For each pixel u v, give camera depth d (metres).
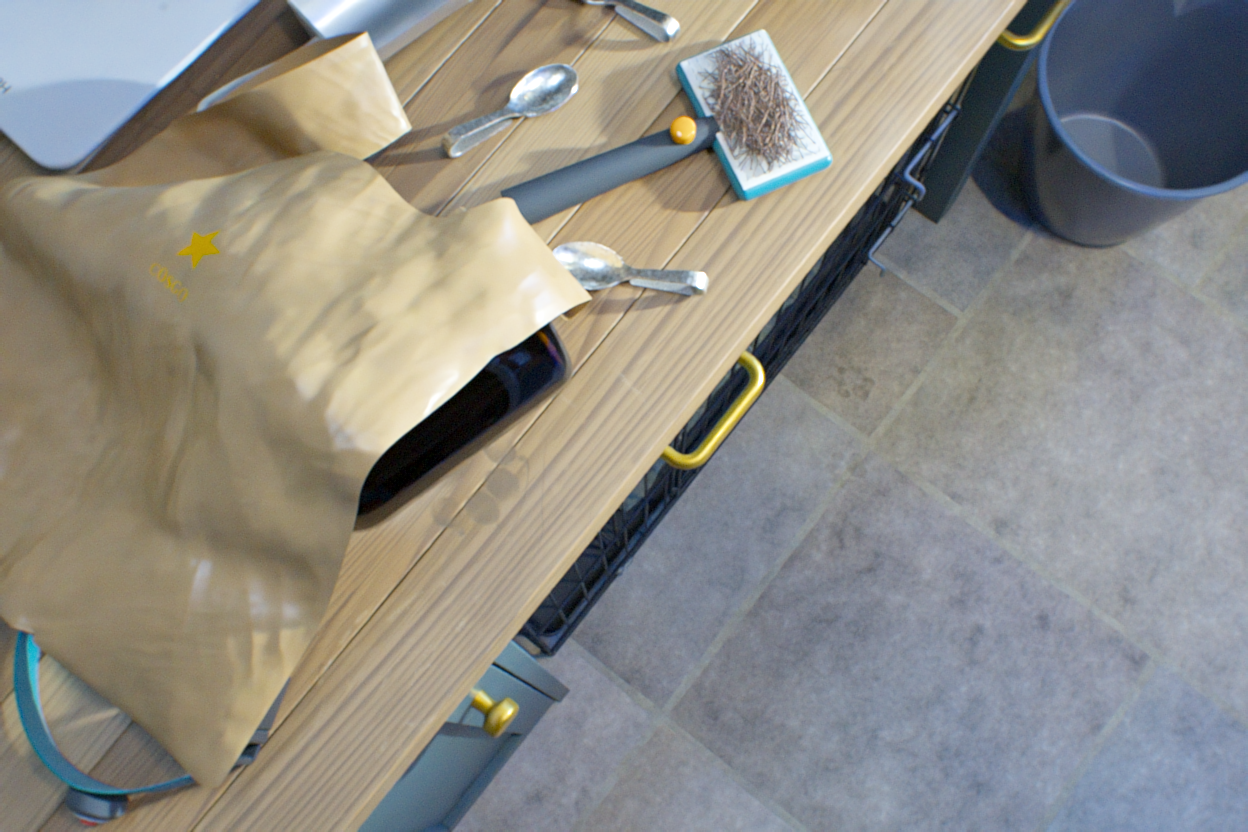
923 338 1.674
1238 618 1.576
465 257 0.625
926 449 1.635
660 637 1.576
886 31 0.780
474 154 0.761
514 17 0.785
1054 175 1.547
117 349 0.685
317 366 0.590
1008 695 1.554
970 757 1.536
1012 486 1.622
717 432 0.828
